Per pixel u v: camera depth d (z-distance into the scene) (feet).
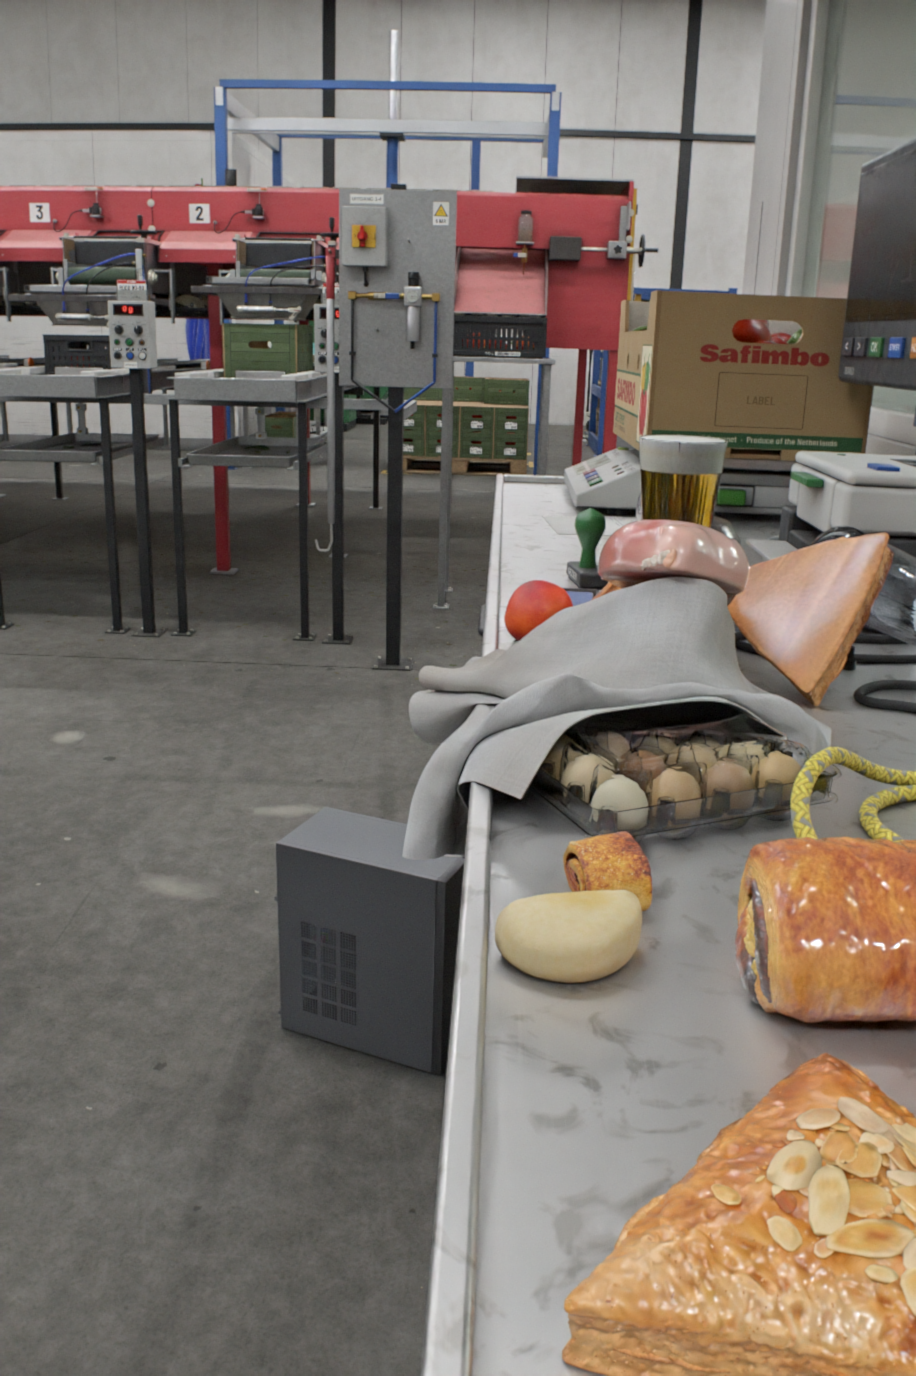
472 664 2.494
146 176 33.426
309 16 46.896
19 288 16.419
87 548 19.376
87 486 27.148
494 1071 1.194
